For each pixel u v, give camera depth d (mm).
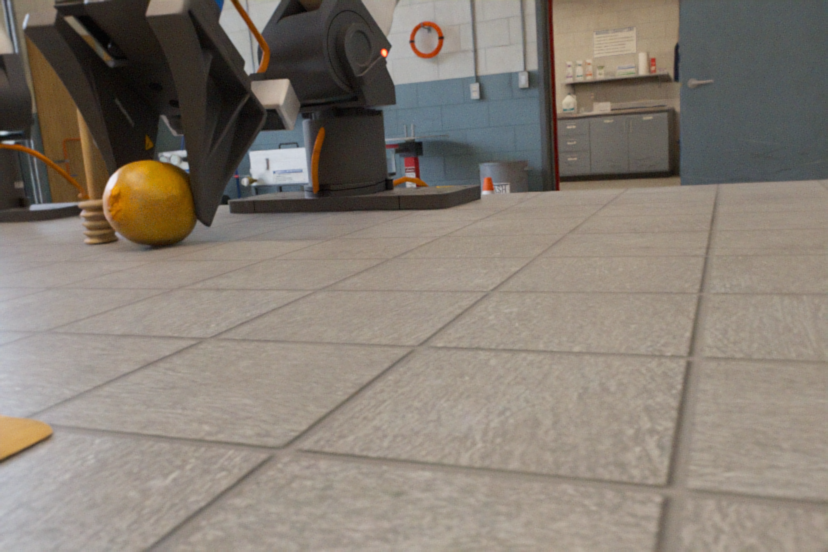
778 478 108
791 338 172
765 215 372
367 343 195
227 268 335
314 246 384
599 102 10627
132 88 456
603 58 10488
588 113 10104
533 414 138
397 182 688
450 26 6048
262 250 384
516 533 98
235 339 209
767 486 106
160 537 104
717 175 5302
